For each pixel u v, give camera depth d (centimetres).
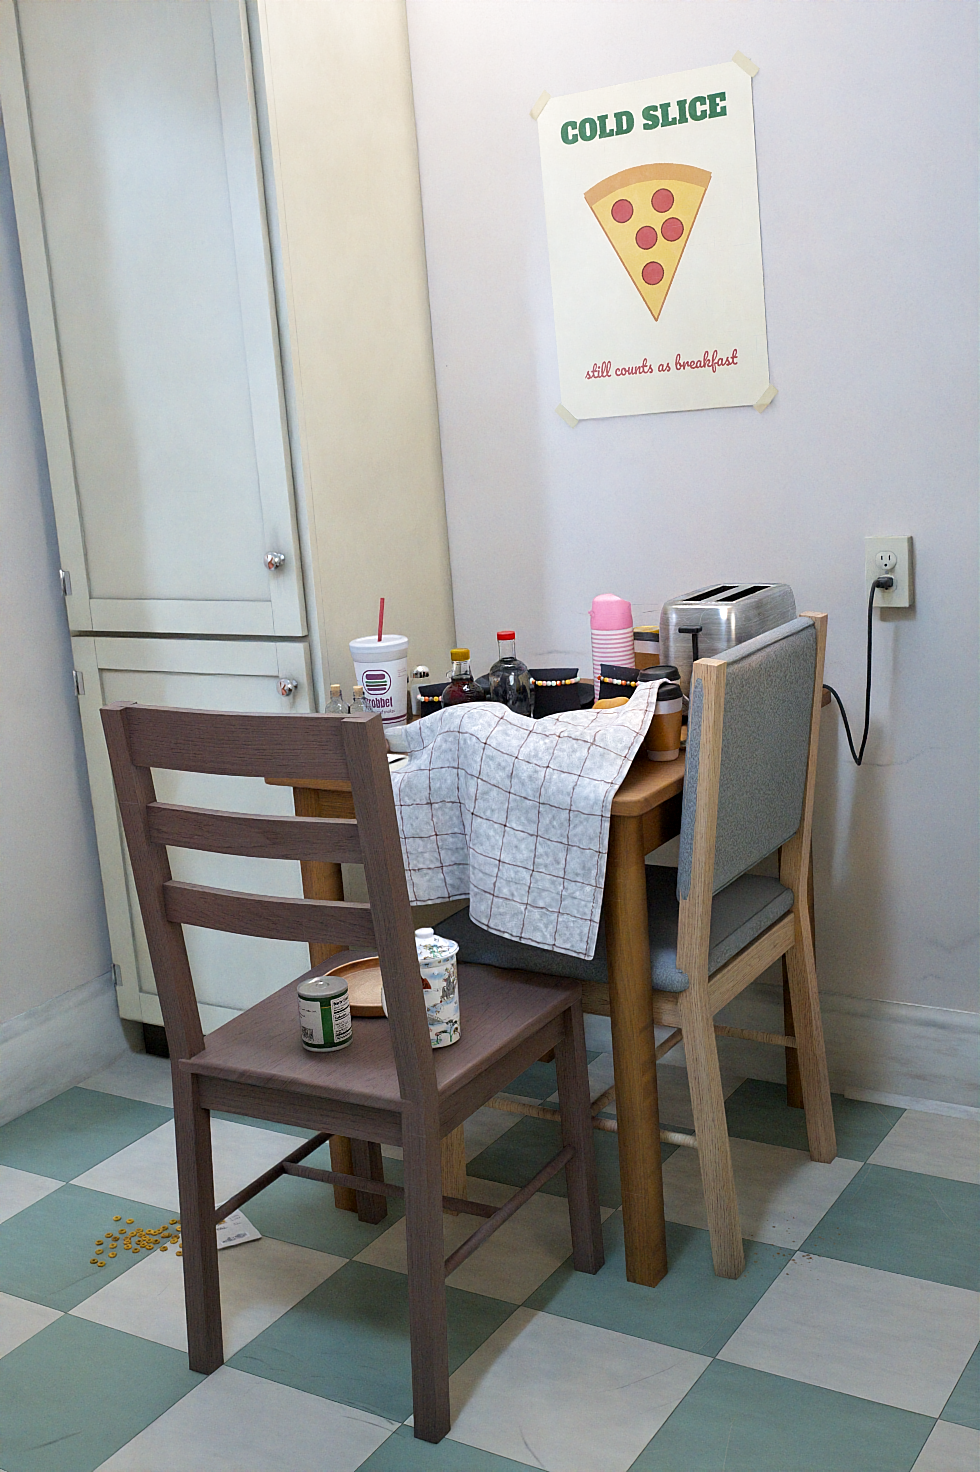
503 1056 225.2
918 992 291.6
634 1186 242.4
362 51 290.4
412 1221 209.8
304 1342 237.8
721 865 239.4
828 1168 275.6
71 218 295.6
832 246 270.3
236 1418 221.6
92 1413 225.1
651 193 284.2
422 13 299.6
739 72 271.6
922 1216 258.6
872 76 261.0
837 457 277.7
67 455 307.9
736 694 232.5
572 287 295.9
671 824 242.6
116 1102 322.4
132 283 291.6
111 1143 305.0
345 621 295.0
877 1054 296.5
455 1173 268.1
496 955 253.1
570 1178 247.0
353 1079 214.3
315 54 279.6
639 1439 211.0
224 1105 224.8
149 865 216.4
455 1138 267.3
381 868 197.3
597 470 301.7
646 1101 239.0
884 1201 263.9
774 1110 297.8
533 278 299.8
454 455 316.9
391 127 298.8
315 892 262.1
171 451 295.5
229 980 317.4
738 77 271.9
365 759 193.1
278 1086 217.5
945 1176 270.1
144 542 303.8
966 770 278.1
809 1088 275.7
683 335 286.9
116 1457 215.5
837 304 272.0
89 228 293.9
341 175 287.3
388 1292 248.9
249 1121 309.7
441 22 298.0
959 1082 289.5
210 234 280.3
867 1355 224.6
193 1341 231.9
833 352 274.1
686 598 268.5
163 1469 212.4
